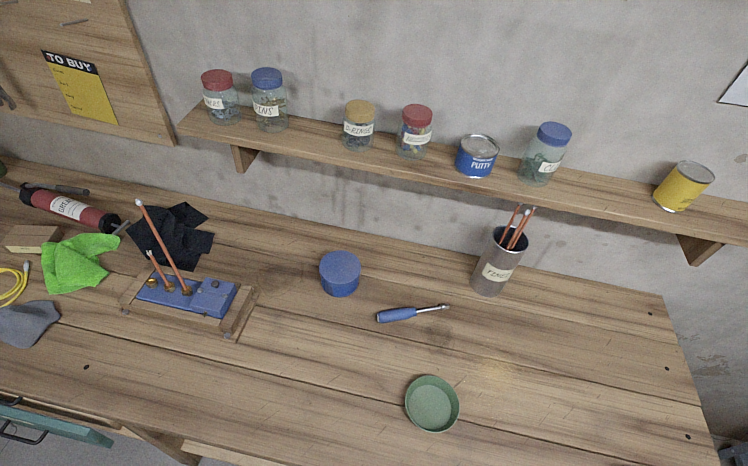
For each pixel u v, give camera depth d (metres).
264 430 0.788
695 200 0.823
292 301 0.989
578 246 1.039
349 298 1.010
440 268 1.100
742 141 0.747
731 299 1.067
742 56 0.645
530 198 0.789
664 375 0.943
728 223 0.783
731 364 1.296
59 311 0.918
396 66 0.776
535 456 0.799
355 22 0.729
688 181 0.737
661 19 0.629
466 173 0.802
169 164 1.130
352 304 0.999
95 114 1.006
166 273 0.955
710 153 0.778
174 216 1.105
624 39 0.660
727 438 1.701
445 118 0.839
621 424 0.857
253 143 0.830
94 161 1.192
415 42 0.734
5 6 0.830
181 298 0.910
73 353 0.856
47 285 0.949
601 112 0.761
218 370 0.859
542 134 0.731
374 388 0.862
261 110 0.806
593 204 0.786
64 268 0.956
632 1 0.618
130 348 0.874
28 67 0.940
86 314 0.919
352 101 0.797
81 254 0.992
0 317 0.860
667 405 0.894
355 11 0.714
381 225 1.137
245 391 0.834
